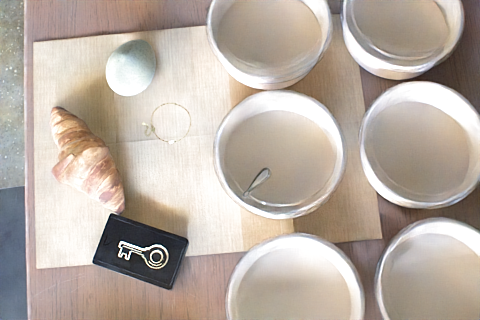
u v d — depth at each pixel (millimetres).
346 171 918
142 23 977
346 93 944
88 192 883
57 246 900
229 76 952
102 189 879
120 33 974
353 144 927
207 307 882
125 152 929
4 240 1208
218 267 894
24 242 1207
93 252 897
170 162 924
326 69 953
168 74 954
